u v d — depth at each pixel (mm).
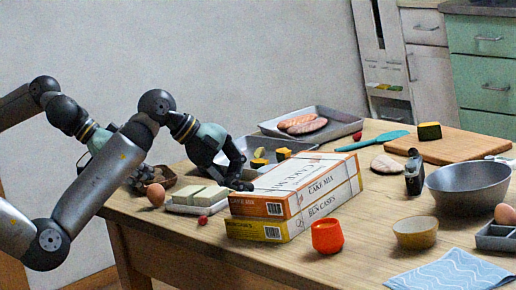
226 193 2912
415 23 5083
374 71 5405
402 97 5307
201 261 2840
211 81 5045
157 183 2981
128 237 3123
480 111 4815
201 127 2409
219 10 5023
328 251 2484
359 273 2373
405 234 2407
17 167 4589
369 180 2882
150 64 4866
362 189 2820
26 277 4656
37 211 4660
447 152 2908
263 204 2621
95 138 2771
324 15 5343
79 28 4665
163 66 4902
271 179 2725
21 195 4613
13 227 2192
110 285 4868
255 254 2570
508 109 4682
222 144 2411
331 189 2719
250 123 5186
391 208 2678
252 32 5133
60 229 2233
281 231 2591
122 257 3168
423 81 5158
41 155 4640
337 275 2384
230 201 2677
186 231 2785
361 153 3090
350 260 2443
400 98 5320
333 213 2716
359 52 5485
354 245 2514
